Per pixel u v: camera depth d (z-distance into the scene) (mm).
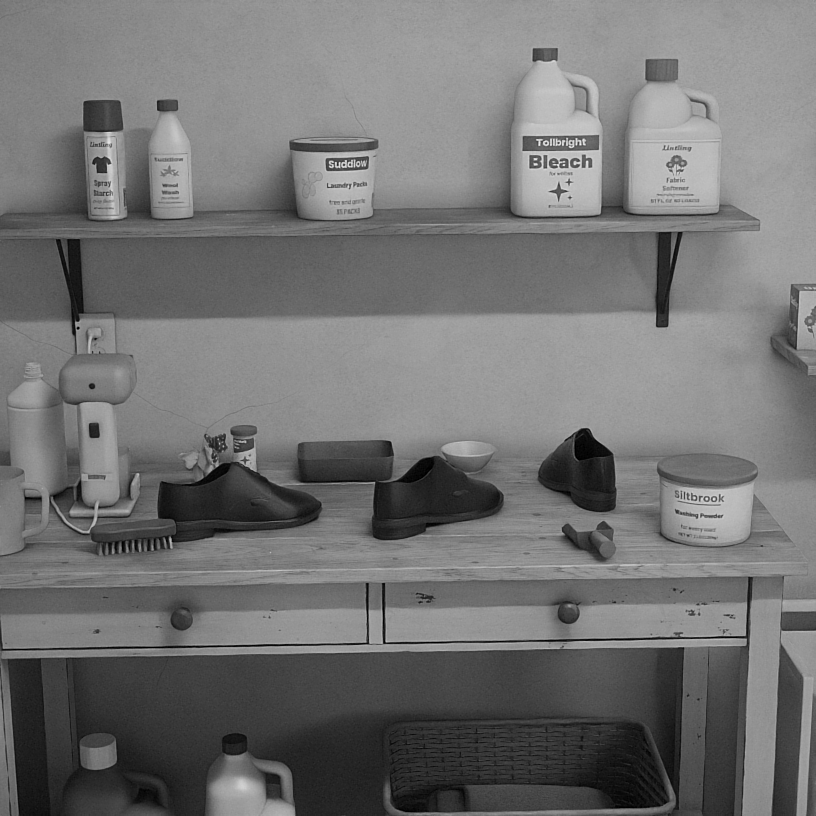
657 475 2894
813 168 2922
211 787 2734
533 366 2995
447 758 3002
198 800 3185
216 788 2726
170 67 2853
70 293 2883
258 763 2772
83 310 2947
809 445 3044
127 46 2842
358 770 3178
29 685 3119
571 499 2751
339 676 3130
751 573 2443
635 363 2999
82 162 2888
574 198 2759
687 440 3036
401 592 2473
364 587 2469
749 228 2723
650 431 3030
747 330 2989
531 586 2475
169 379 2984
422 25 2846
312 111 2876
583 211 2767
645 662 3139
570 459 2757
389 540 2553
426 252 2941
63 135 2876
